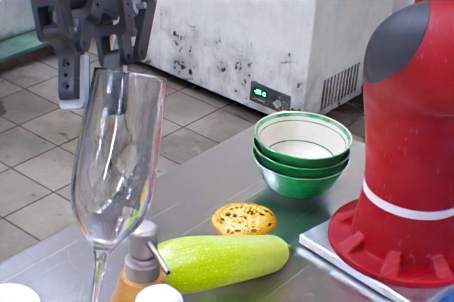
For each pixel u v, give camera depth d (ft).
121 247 4.154
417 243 3.974
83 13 2.183
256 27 10.534
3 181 9.559
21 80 11.578
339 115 11.361
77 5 2.217
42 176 9.696
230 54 10.921
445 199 3.897
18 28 12.044
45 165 9.887
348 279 4.069
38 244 4.126
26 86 11.445
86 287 3.893
